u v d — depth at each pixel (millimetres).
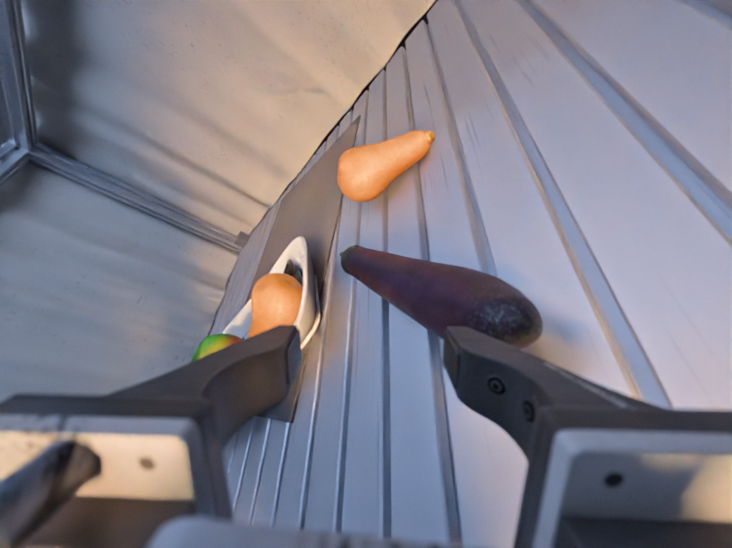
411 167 339
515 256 189
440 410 192
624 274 140
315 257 451
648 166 150
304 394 323
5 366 610
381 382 239
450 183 271
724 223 129
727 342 108
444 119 325
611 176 163
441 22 444
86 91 664
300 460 281
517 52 272
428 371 206
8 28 529
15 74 593
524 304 127
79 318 719
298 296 339
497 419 93
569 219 183
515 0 331
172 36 577
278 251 634
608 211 157
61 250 750
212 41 586
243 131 725
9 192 735
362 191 339
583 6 230
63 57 617
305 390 325
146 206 888
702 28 157
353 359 279
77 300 739
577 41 221
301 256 426
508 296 132
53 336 681
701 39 155
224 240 1006
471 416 170
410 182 328
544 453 51
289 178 841
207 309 942
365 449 223
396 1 519
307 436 287
